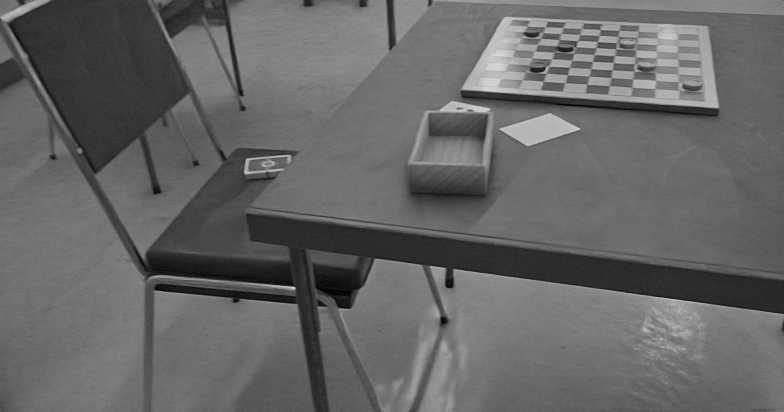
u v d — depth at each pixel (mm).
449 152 951
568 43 1235
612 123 1014
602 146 958
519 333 1722
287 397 1580
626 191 859
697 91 1064
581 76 1131
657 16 1400
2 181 2471
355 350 1245
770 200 829
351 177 915
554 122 1022
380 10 3944
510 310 1793
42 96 1141
